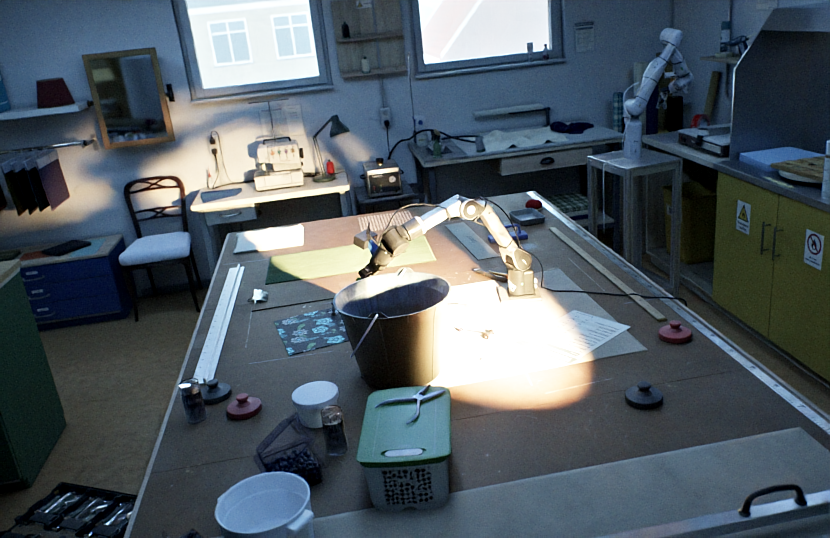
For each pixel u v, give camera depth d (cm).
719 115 499.0
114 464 336.2
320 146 530.4
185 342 458.1
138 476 325.4
